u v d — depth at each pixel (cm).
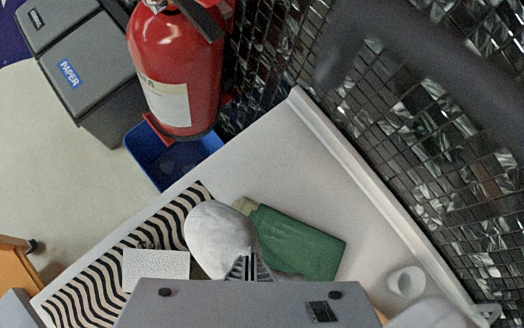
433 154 44.9
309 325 15.8
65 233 138.9
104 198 143.3
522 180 33.4
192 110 72.3
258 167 61.9
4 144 142.9
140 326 15.2
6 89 147.8
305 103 60.7
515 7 21.5
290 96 63.1
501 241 42.2
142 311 16.4
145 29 52.7
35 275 114.9
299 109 63.6
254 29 61.7
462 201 45.2
